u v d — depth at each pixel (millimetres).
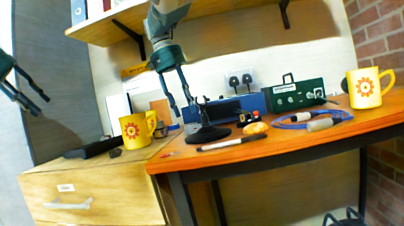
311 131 333
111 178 395
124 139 527
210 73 919
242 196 977
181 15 367
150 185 387
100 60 967
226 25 884
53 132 648
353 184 909
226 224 922
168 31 490
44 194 431
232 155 341
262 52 883
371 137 345
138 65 946
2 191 578
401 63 551
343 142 353
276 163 372
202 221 709
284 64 879
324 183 925
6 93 367
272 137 362
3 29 487
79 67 861
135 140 520
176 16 356
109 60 962
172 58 533
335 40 835
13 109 515
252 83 865
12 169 550
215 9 810
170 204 449
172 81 942
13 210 583
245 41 885
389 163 698
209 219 838
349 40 826
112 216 409
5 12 478
